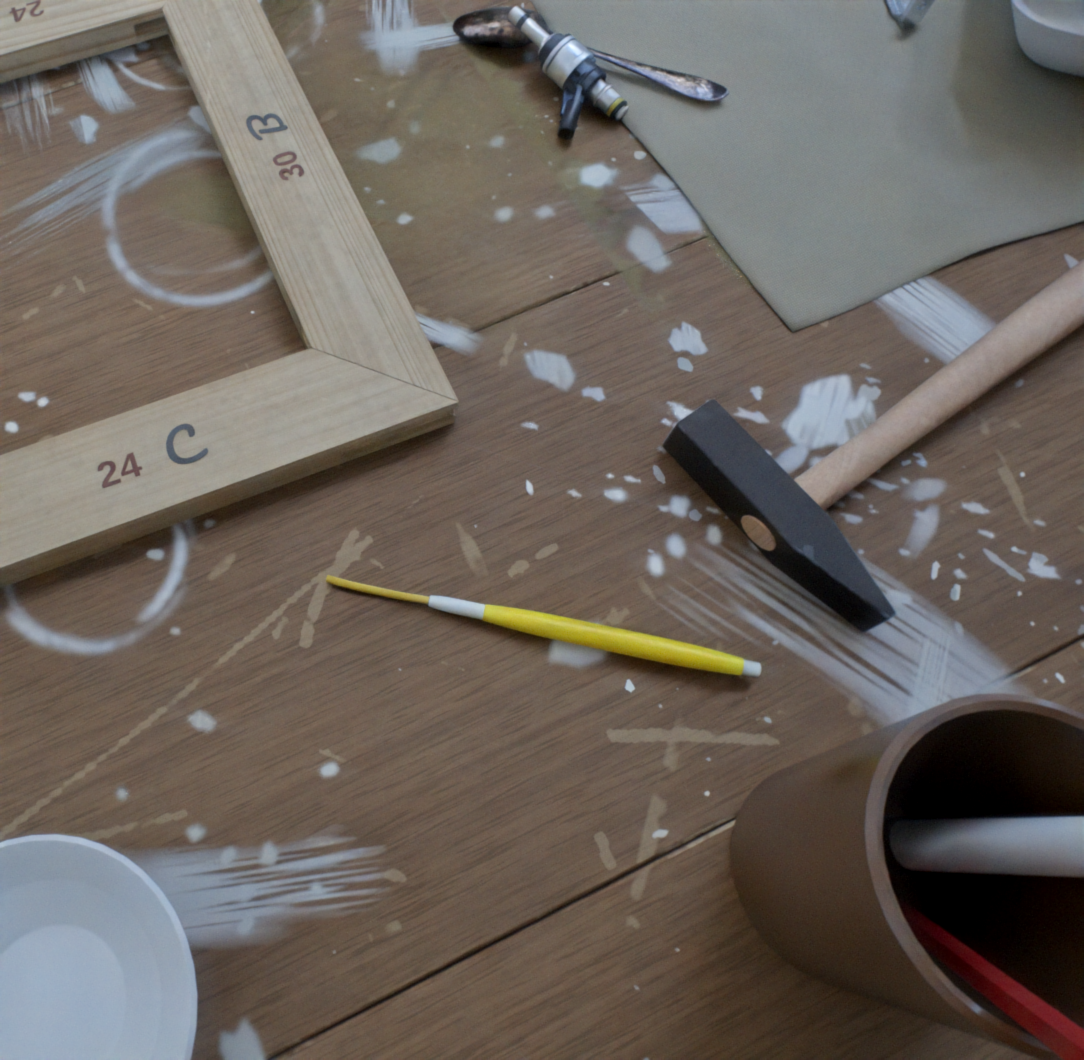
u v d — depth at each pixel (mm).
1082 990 229
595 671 338
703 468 356
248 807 322
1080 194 418
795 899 259
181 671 342
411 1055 291
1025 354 371
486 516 364
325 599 351
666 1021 294
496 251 414
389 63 461
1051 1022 186
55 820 322
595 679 337
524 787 323
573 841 315
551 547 358
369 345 375
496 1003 297
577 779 323
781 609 346
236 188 426
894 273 404
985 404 379
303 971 301
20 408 387
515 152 437
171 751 330
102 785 326
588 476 370
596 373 388
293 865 314
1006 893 273
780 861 267
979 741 254
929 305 398
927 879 304
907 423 358
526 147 438
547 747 328
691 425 355
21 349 399
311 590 353
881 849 216
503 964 301
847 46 457
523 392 385
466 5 477
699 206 420
